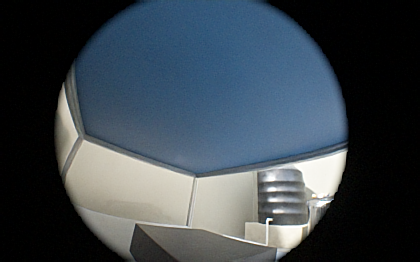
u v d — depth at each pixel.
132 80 0.446
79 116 0.701
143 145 0.985
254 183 3.109
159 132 0.762
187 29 0.287
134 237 0.403
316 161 2.218
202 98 0.479
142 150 1.091
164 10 0.252
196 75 0.399
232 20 0.257
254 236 1.766
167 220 1.660
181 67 0.381
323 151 0.648
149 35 0.306
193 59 0.354
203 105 0.511
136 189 1.567
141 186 1.617
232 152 0.859
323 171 2.045
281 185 1.878
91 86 0.492
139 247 0.341
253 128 0.595
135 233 0.410
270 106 0.462
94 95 0.541
